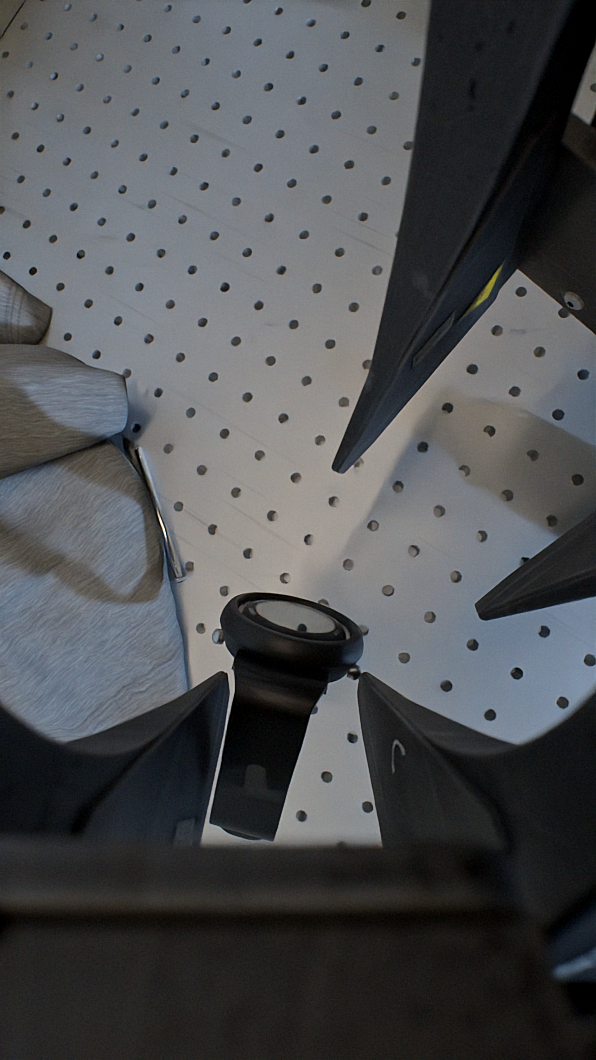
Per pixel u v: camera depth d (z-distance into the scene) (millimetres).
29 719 222
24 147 295
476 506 229
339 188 257
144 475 254
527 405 230
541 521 224
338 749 230
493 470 230
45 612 223
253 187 265
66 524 231
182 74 281
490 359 235
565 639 217
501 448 230
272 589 242
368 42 262
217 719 123
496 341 235
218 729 125
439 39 57
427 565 231
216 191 269
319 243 256
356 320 248
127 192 279
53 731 244
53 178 289
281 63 270
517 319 234
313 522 242
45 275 283
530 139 63
